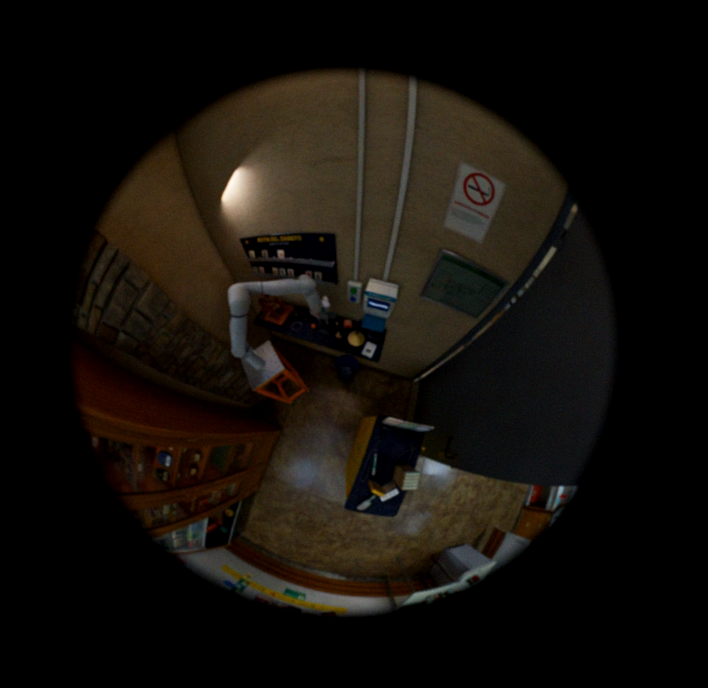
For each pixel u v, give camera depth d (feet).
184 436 1.198
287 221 1.982
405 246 1.854
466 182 0.709
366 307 2.715
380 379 6.212
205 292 3.047
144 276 0.757
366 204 1.489
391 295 2.345
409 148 0.630
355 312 3.615
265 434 3.812
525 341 1.178
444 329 2.960
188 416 1.689
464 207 0.992
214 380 2.841
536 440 0.530
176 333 1.614
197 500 1.028
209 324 3.505
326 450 4.740
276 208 1.768
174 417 1.293
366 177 1.145
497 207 0.722
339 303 3.524
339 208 1.637
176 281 2.047
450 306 2.365
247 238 2.395
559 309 0.558
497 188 0.525
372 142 0.691
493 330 1.997
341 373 6.118
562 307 0.505
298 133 0.615
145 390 1.058
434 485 3.626
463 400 2.396
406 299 2.725
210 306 3.371
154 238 1.002
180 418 1.419
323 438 4.981
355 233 1.940
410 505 3.275
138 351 0.968
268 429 4.213
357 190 1.315
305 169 1.143
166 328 1.382
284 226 2.082
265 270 3.186
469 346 2.744
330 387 6.059
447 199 1.025
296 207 1.726
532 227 0.550
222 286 3.575
